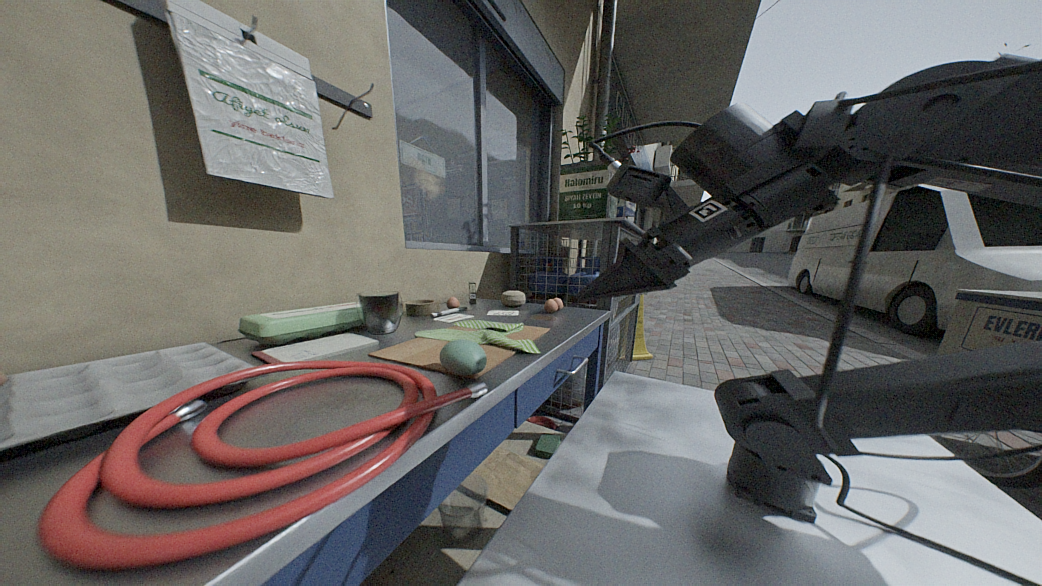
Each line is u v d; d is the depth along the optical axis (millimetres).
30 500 182
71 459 219
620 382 496
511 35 1164
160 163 445
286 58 516
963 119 156
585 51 1829
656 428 361
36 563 145
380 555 249
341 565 217
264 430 257
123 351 439
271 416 280
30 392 286
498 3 1071
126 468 192
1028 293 1084
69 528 152
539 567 197
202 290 503
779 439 218
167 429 258
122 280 430
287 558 164
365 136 710
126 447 207
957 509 246
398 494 257
